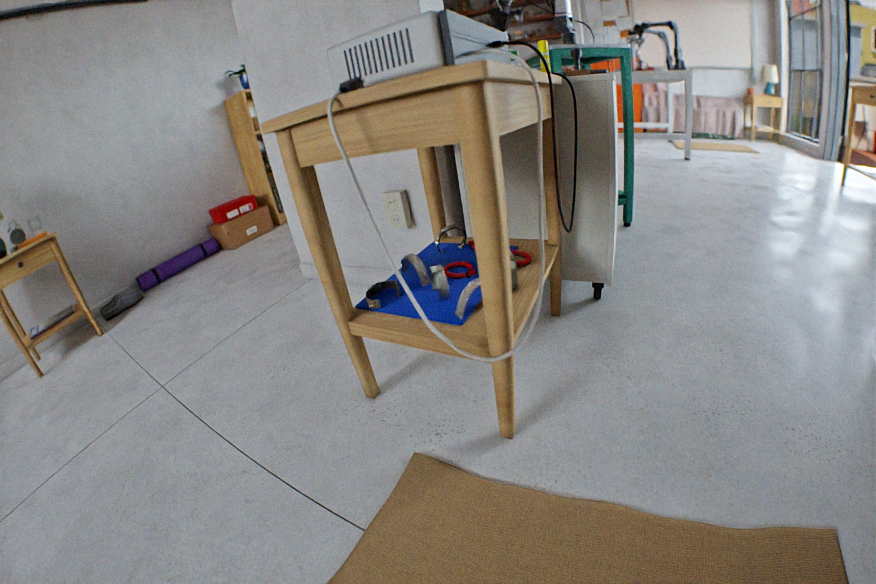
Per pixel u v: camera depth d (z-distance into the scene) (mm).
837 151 2132
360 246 1284
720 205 1524
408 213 1095
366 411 762
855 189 1494
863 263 823
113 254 1707
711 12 3064
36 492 540
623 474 515
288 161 547
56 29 1096
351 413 762
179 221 2091
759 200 1518
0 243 981
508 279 490
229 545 484
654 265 1111
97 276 1625
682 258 1118
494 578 409
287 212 1394
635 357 756
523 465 579
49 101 1196
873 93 1081
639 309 914
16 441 709
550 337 886
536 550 434
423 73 362
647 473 503
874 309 628
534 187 894
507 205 955
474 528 485
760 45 2956
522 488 531
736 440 497
